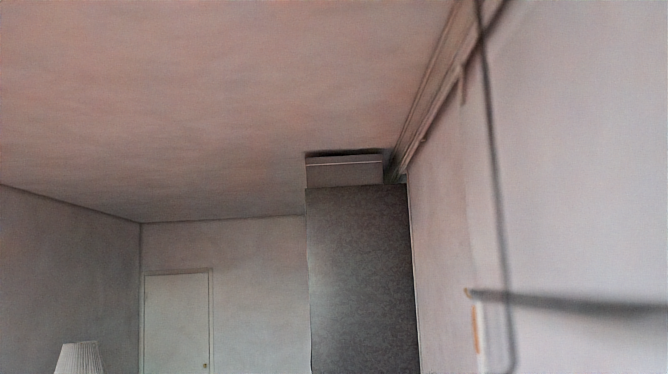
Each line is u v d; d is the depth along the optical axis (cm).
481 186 119.9
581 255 72.1
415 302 291.8
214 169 345.9
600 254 66.8
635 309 57.9
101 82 192.3
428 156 234.2
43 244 405.1
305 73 193.5
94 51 167.2
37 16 144.4
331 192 303.4
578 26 69.5
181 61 177.9
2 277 354.0
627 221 60.2
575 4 70.0
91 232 484.8
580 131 70.5
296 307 587.3
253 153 308.6
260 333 583.5
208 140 276.2
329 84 205.7
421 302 277.3
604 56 63.3
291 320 585.2
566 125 74.6
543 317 109.7
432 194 229.3
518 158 94.8
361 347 289.5
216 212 550.2
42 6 139.5
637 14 56.1
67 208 444.0
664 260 53.7
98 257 496.3
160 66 181.0
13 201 370.3
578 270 73.2
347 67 190.0
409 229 299.3
